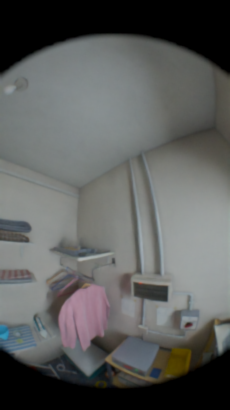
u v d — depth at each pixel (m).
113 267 0.877
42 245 0.947
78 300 0.557
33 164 0.892
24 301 0.552
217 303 0.290
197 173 0.578
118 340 0.581
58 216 1.205
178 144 0.697
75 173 1.199
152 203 0.778
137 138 0.753
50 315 0.684
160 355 0.247
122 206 0.963
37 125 0.490
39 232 0.956
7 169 0.706
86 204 1.361
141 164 0.918
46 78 0.190
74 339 0.366
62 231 1.207
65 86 0.284
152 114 0.518
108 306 0.719
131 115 0.541
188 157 0.632
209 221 0.487
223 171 0.446
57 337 0.564
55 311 0.756
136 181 0.918
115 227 0.964
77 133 0.663
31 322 0.474
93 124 0.604
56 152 0.818
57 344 0.493
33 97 0.274
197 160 0.583
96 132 0.680
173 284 0.532
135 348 0.333
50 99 0.337
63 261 1.104
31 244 0.655
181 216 0.617
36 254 0.861
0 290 0.409
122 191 1.001
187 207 0.600
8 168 0.716
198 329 0.273
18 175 0.807
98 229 1.107
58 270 1.011
